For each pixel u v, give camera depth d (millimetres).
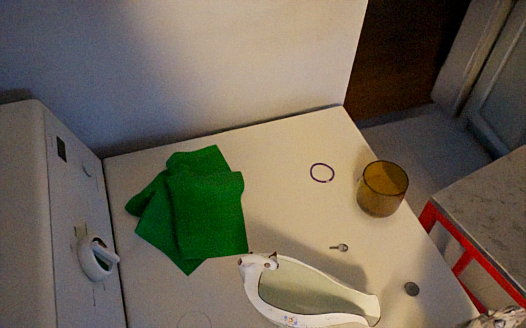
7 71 742
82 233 675
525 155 927
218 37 825
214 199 814
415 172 2073
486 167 903
